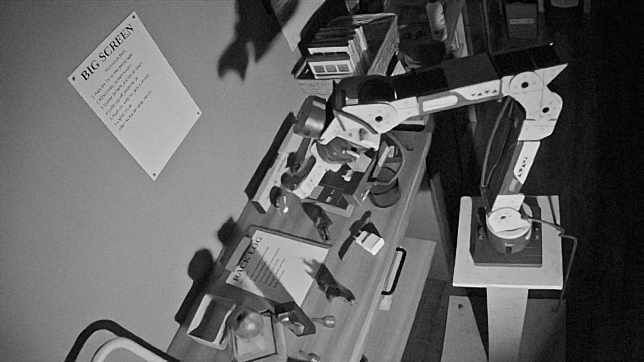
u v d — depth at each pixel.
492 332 1.211
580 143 1.958
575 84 2.207
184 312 1.050
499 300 1.035
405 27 1.538
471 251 0.915
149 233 0.939
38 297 0.707
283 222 1.141
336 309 0.930
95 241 0.816
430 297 1.754
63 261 0.753
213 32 1.050
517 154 0.667
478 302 1.654
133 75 0.858
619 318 1.402
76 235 0.777
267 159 1.302
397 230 1.009
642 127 1.873
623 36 2.304
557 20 2.452
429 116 1.311
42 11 0.664
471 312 1.639
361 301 0.923
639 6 2.425
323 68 1.279
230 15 1.096
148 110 0.903
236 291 1.048
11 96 0.638
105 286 0.842
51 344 0.729
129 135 0.866
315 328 0.913
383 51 1.308
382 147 0.764
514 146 0.661
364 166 0.738
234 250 1.135
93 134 0.794
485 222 0.930
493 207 0.775
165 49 0.927
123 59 0.831
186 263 1.046
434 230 1.501
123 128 0.851
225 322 0.950
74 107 0.750
